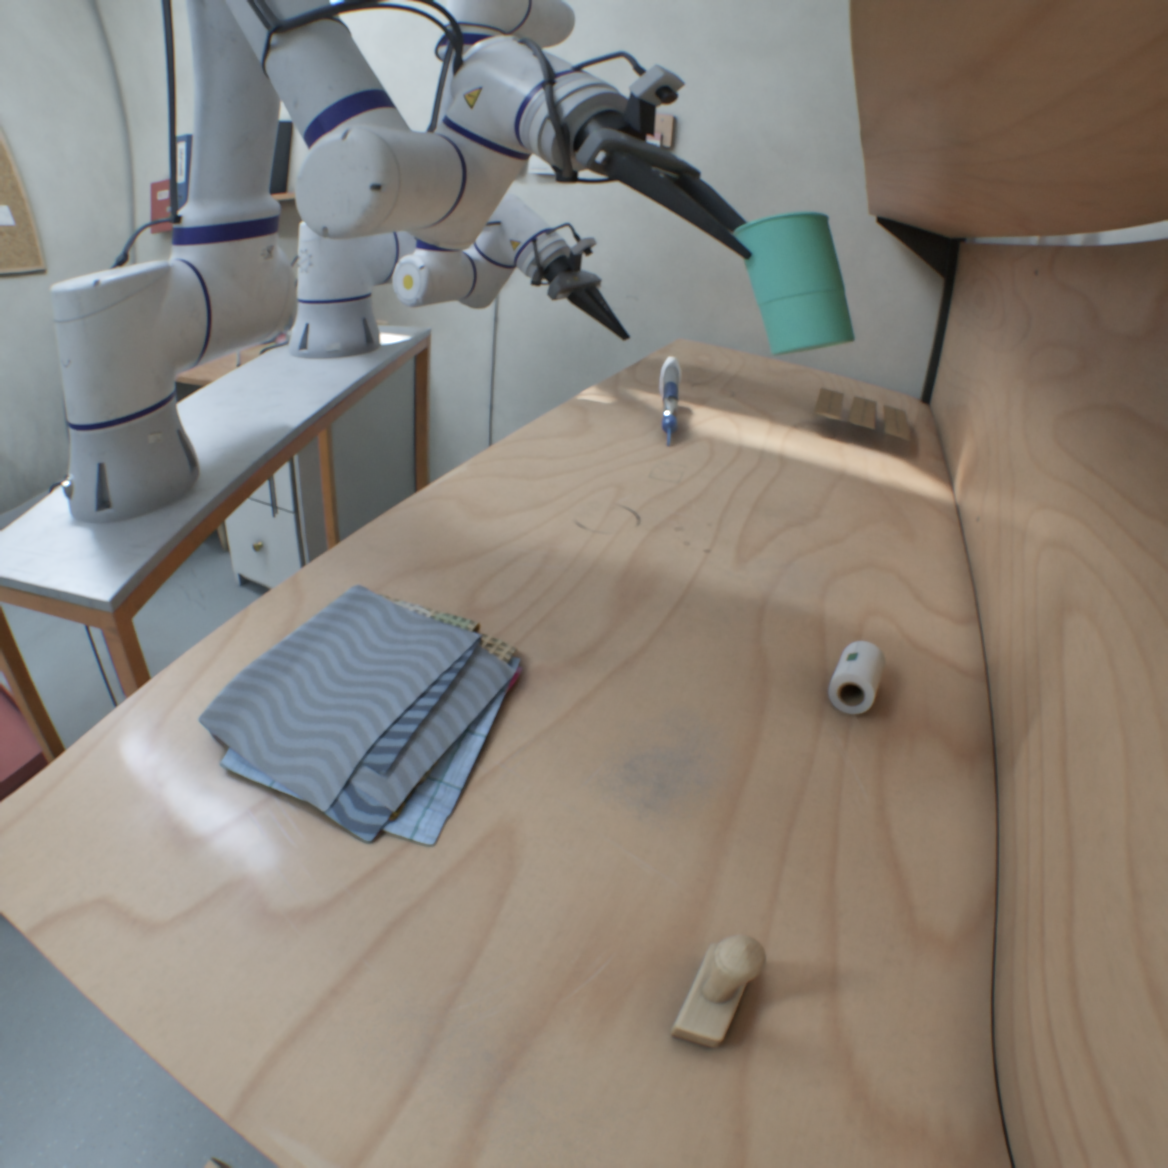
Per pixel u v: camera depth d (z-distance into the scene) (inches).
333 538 71.40
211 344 28.52
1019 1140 9.21
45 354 87.19
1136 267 14.05
